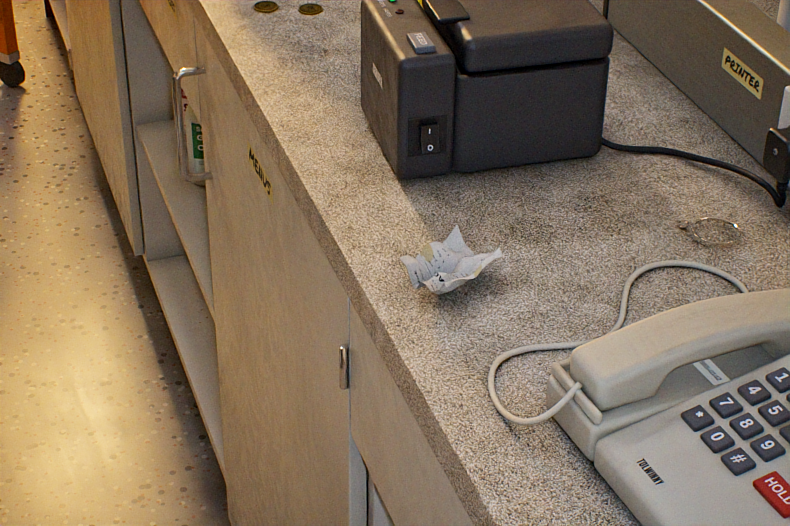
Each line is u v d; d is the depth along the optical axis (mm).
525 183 1334
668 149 1376
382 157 1369
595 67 1310
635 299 1187
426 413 1084
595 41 1295
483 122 1311
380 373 1200
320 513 1523
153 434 2495
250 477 1905
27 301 2808
